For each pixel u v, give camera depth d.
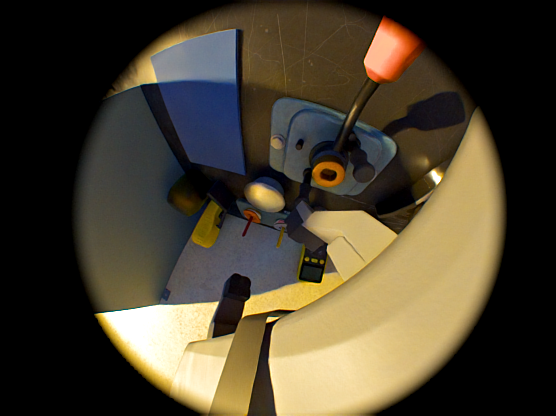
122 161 0.075
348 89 0.059
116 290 0.071
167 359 0.096
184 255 0.251
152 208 0.149
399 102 0.051
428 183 0.080
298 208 0.053
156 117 0.095
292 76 0.061
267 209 0.183
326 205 0.190
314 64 0.050
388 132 0.074
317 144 0.087
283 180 0.168
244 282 0.076
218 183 0.196
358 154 0.060
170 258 0.211
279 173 0.158
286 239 0.334
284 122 0.090
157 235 0.169
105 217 0.065
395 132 0.071
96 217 0.051
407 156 0.083
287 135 0.092
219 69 0.055
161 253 0.182
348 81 0.054
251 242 0.312
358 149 0.061
